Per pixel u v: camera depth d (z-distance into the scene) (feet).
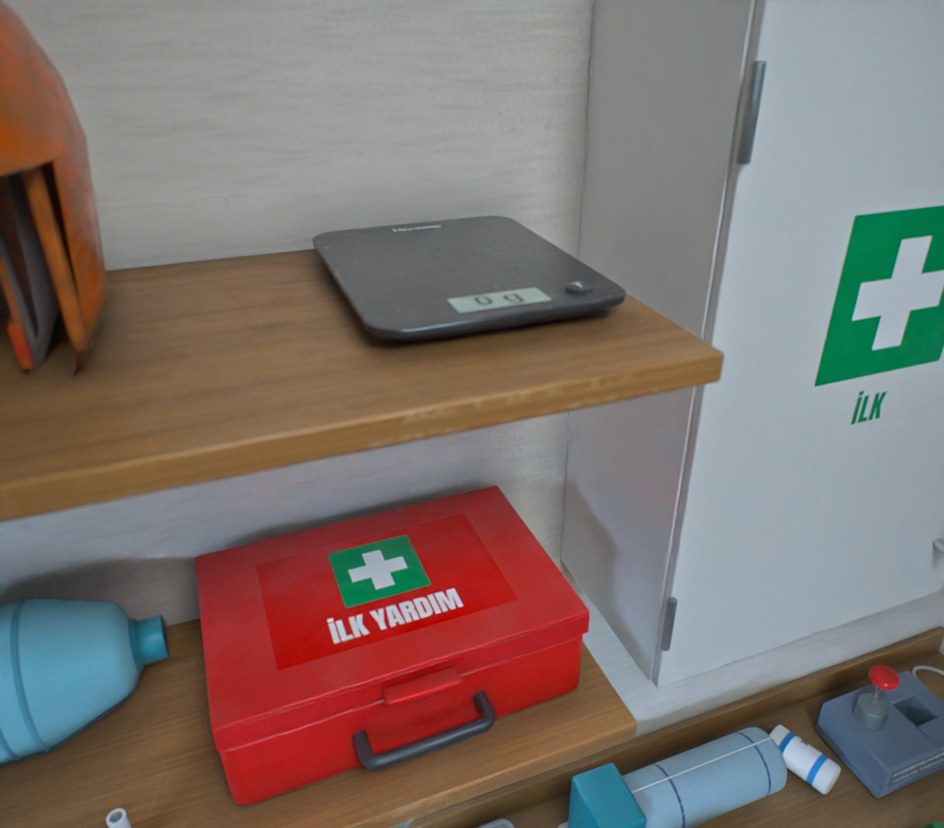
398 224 2.081
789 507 2.191
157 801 1.873
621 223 2.066
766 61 1.492
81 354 1.318
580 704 2.131
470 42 1.931
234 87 1.780
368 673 1.833
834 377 2.000
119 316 1.580
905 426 2.219
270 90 1.811
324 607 2.030
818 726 3.908
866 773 3.634
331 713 1.814
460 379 1.319
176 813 1.845
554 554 2.917
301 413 1.210
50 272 1.189
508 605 2.038
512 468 2.638
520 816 3.540
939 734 3.671
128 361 1.383
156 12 1.658
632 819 3.053
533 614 2.009
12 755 1.852
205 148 1.817
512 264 1.705
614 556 2.479
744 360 1.849
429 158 2.029
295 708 1.760
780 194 1.656
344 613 2.010
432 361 1.385
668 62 1.744
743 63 1.519
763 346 1.851
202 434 1.151
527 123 2.085
